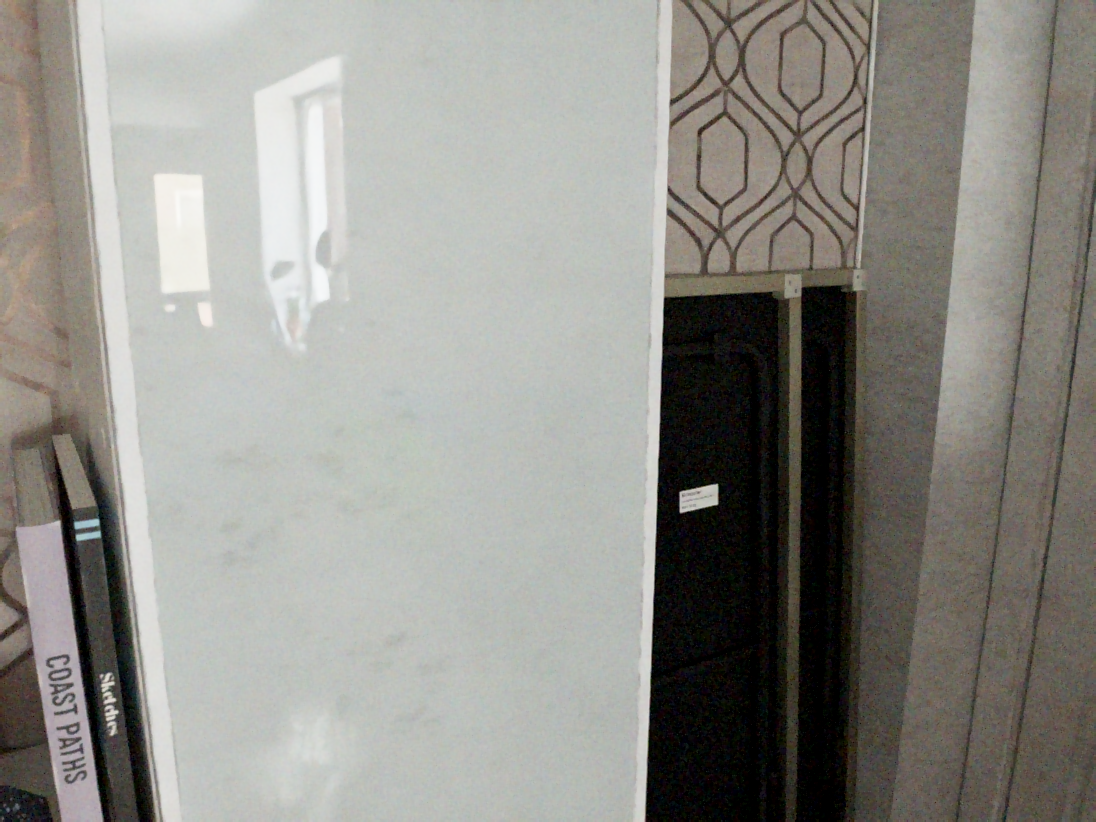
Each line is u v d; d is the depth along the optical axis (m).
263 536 0.549
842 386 1.253
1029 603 1.294
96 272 0.482
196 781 0.555
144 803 0.641
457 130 0.567
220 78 0.485
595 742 0.738
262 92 0.498
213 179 0.493
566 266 0.631
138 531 0.506
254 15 0.488
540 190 0.608
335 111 0.522
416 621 0.621
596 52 0.611
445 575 0.627
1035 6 1.130
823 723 1.297
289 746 0.586
